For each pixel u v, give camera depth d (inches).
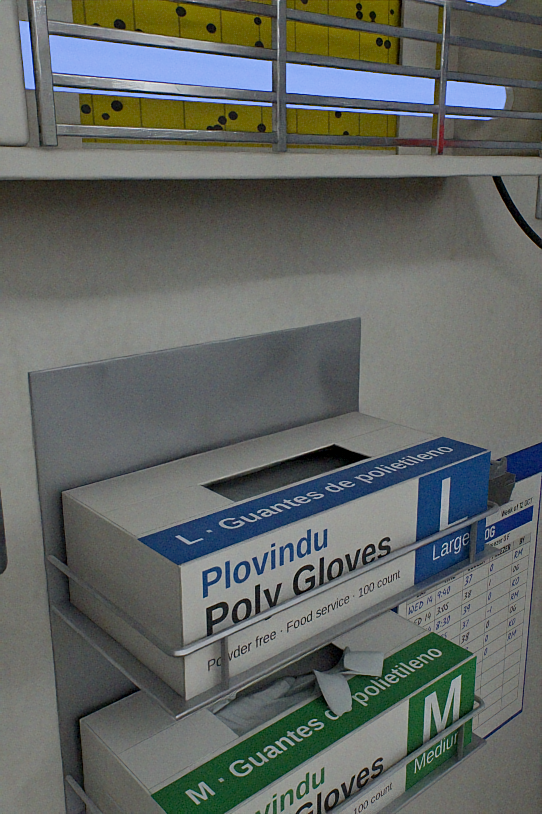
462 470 19.37
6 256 16.06
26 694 18.48
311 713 19.32
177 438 19.65
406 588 18.84
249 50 14.00
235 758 17.86
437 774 21.19
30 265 16.42
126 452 18.76
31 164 12.04
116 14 15.79
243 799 16.71
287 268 21.03
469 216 25.66
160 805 16.58
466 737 22.16
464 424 27.91
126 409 18.51
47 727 19.05
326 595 16.95
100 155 12.74
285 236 20.76
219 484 20.25
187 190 18.52
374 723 19.10
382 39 20.59
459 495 19.51
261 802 16.93
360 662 20.91
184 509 16.60
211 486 20.12
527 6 20.53
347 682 20.48
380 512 17.59
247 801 16.67
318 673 20.38
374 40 20.42
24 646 18.18
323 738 18.47
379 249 23.21
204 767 17.61
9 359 16.54
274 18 14.28
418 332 25.18
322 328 22.18
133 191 17.62
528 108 20.99
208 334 19.77
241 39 17.79
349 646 22.05
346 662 20.99
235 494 19.61
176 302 18.95
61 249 16.79
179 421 19.59
